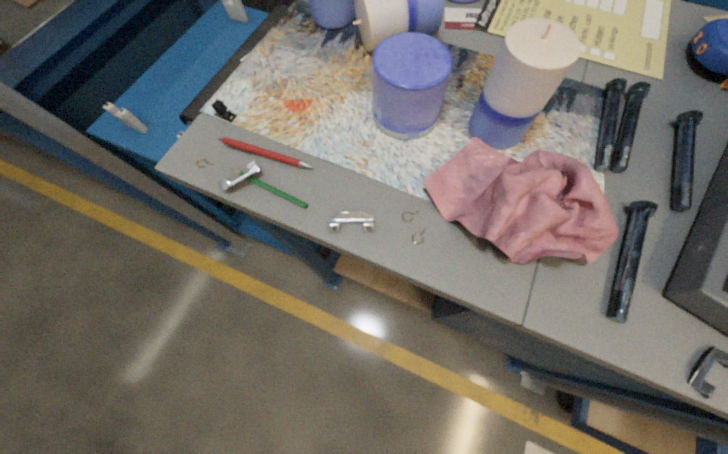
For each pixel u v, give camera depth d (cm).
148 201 85.6
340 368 111.9
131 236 132.9
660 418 57.9
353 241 30.4
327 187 32.9
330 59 40.4
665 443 85.6
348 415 106.0
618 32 41.9
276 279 125.0
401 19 35.9
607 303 27.9
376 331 116.8
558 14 43.4
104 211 137.7
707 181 32.8
